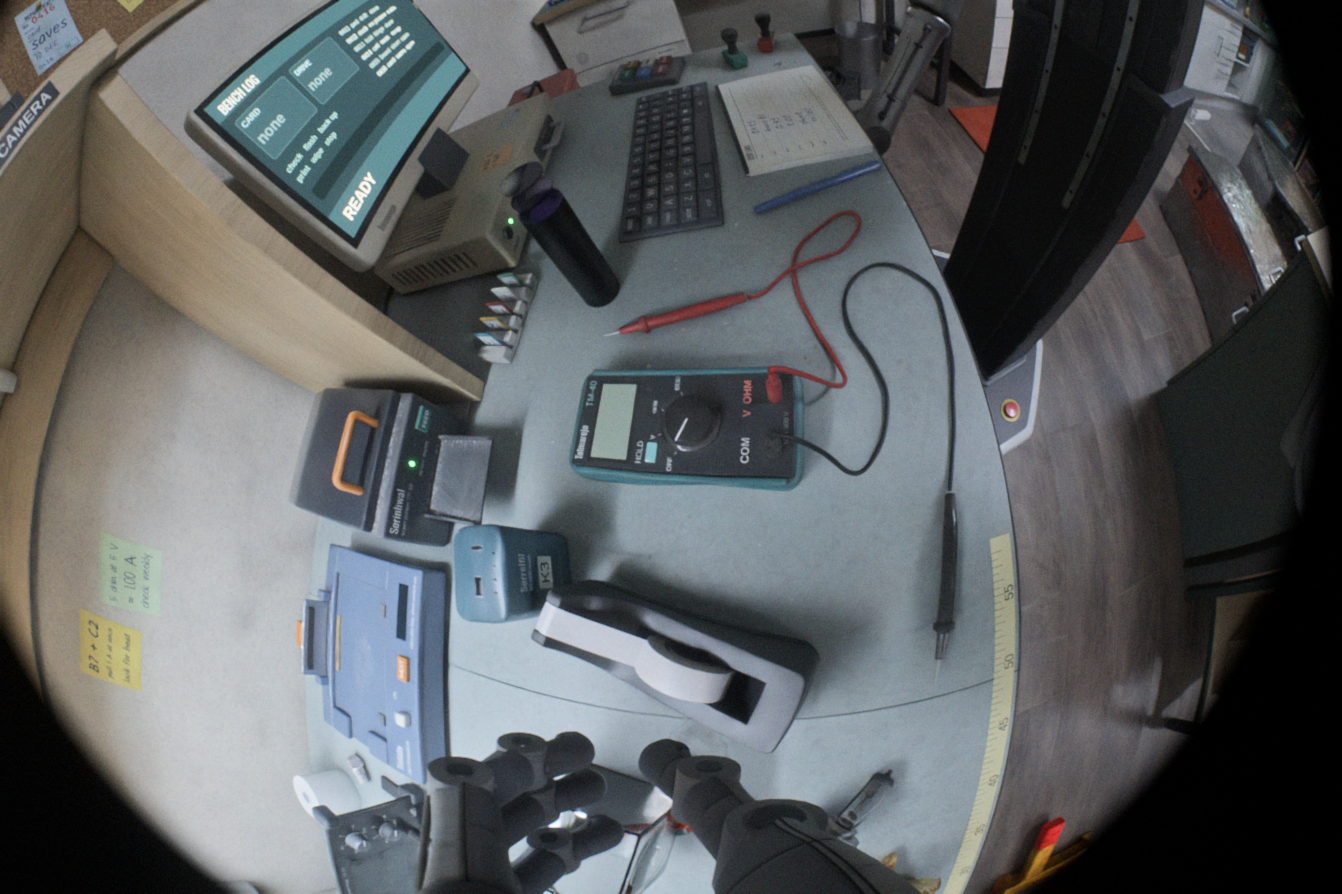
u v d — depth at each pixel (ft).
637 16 3.915
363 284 1.755
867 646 0.554
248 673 0.660
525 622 0.813
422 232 1.504
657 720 0.600
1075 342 2.371
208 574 0.718
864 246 1.023
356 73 1.179
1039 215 1.208
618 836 0.191
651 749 0.262
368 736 0.590
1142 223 2.296
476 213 1.407
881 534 0.668
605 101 1.956
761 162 1.289
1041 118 0.976
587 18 3.842
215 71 0.921
